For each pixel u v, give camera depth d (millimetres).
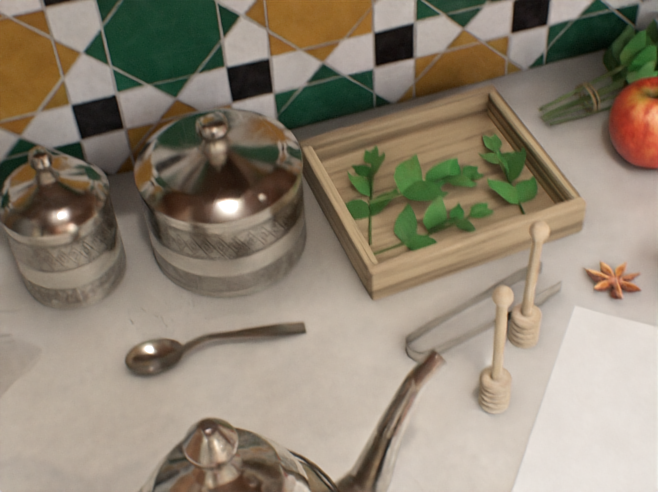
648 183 849
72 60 794
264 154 756
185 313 780
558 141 886
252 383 736
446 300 778
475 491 674
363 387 730
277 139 769
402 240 807
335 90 894
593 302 771
